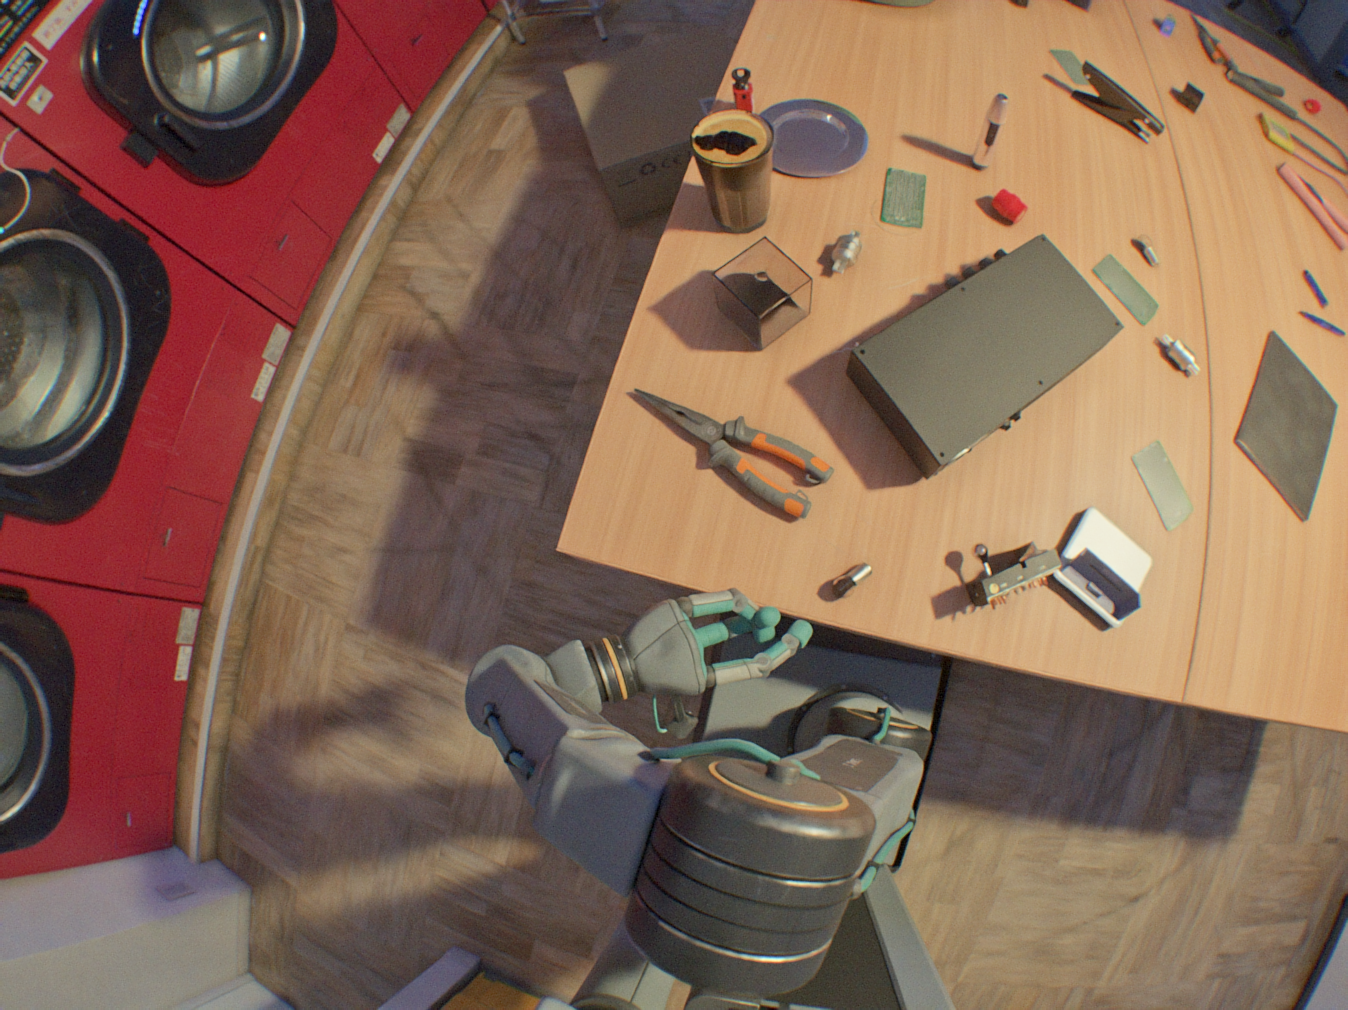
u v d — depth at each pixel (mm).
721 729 797
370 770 1456
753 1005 363
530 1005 1163
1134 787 1134
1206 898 995
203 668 1503
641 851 260
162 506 1316
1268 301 585
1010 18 757
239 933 1352
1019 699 1246
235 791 1510
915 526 621
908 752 520
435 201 1826
